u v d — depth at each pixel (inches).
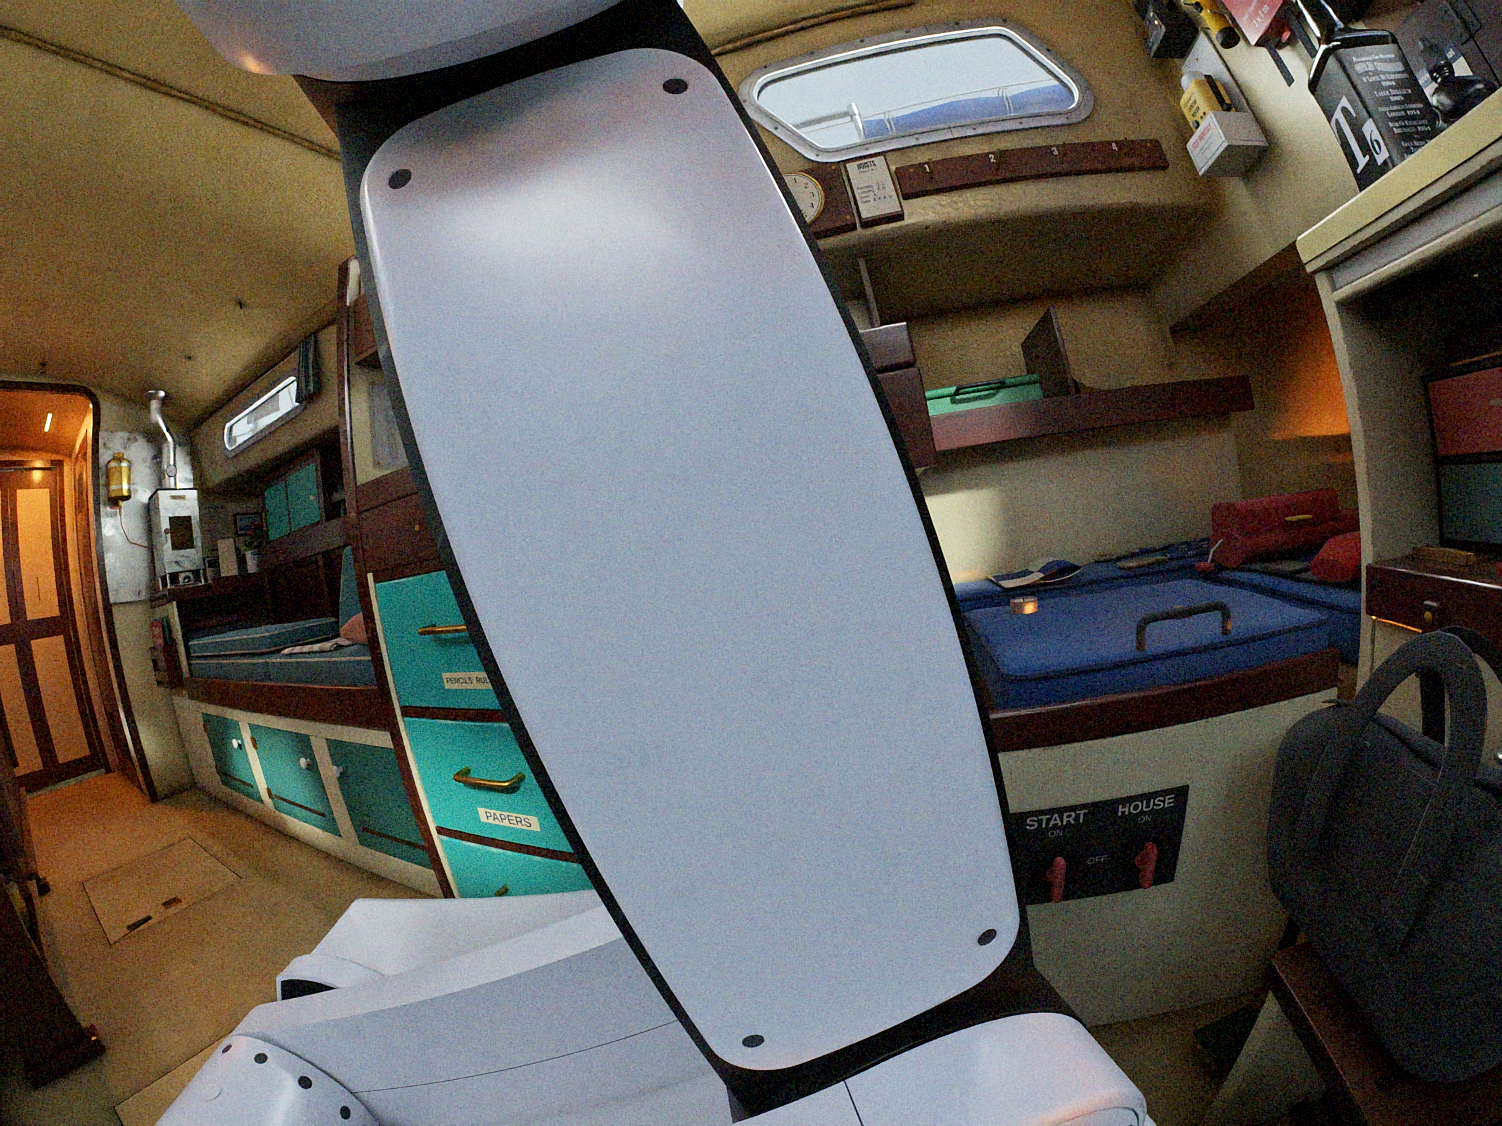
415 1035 8.17
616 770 3.92
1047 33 24.42
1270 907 12.67
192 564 59.06
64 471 58.75
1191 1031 12.71
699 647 3.95
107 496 49.34
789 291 3.93
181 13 14.88
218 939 26.12
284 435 58.30
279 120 29.44
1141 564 29.06
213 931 26.93
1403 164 4.51
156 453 58.50
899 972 4.23
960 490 39.38
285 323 50.30
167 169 25.85
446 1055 8.24
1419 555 8.53
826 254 36.36
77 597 60.67
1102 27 22.54
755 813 4.03
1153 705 14.83
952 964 4.29
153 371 50.46
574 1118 8.34
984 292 42.95
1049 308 32.61
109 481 49.03
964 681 4.17
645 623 3.91
